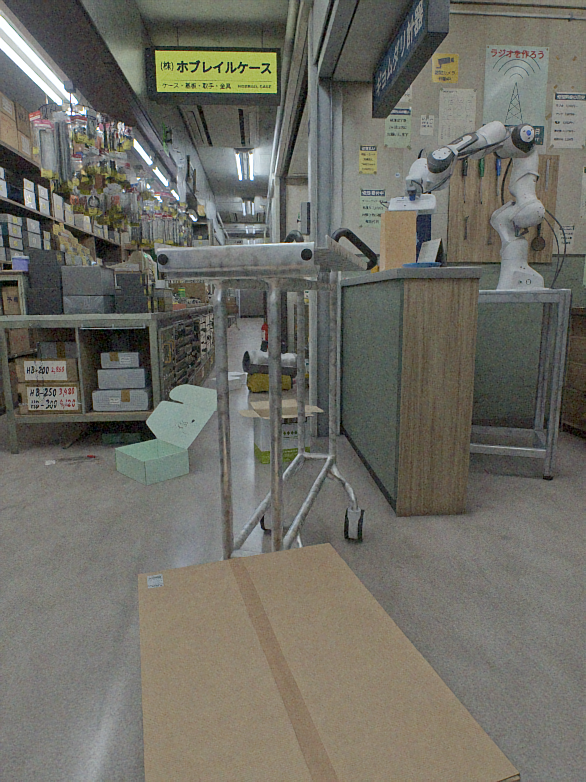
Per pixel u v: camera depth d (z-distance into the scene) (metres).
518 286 2.230
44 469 2.426
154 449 2.529
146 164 4.124
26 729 0.942
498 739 0.912
